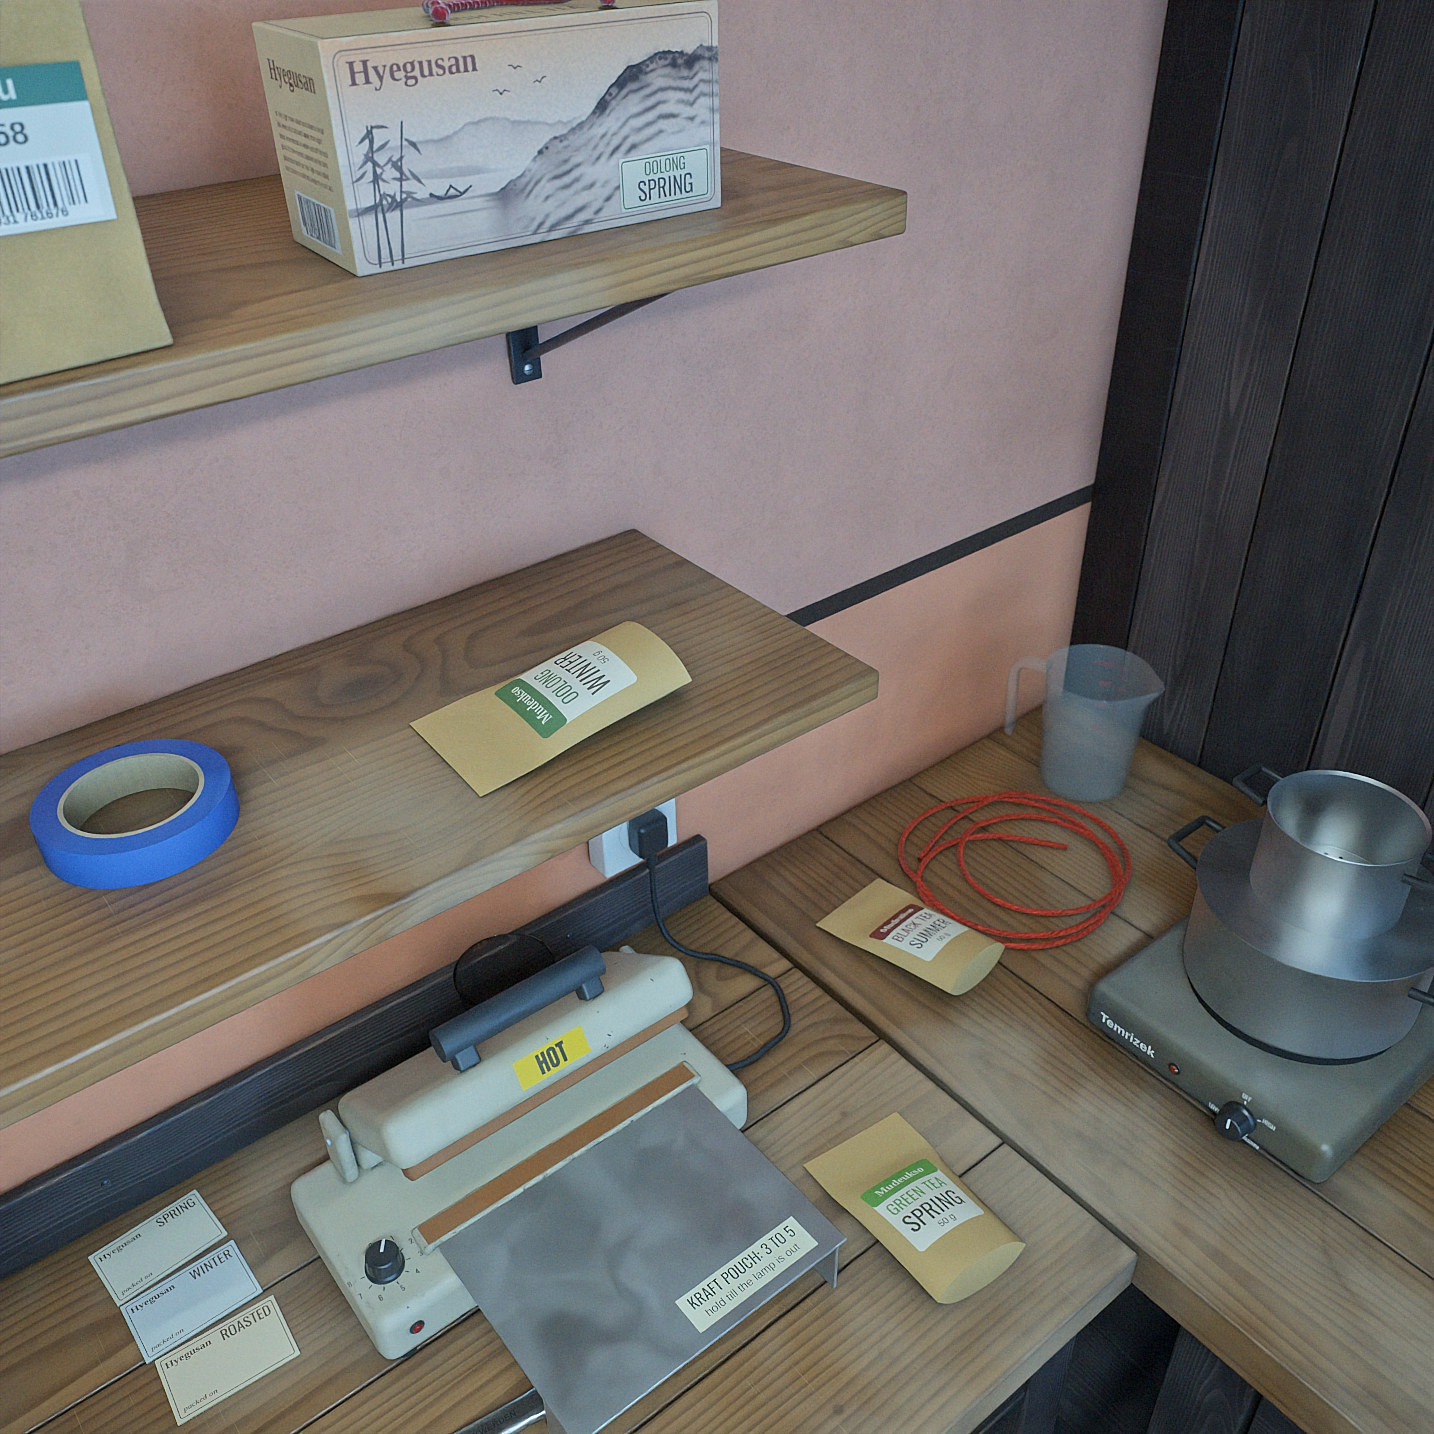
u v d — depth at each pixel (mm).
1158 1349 1639
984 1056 1198
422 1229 985
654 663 878
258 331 555
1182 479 1432
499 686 892
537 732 846
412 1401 946
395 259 624
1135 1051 1168
